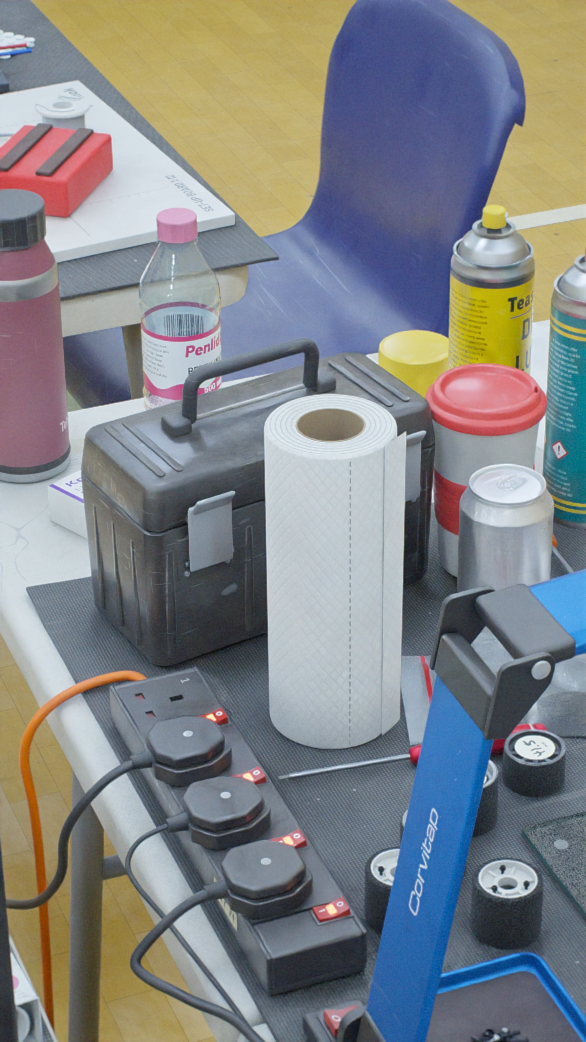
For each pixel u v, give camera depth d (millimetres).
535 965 1467
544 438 1904
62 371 1961
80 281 2295
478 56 2714
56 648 1782
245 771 1593
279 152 4460
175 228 1896
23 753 1726
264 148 4477
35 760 2905
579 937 1503
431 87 2805
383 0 2901
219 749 1586
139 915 2665
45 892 1655
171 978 2579
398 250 2888
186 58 4871
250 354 1733
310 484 1562
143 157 2514
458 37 2759
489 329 1901
